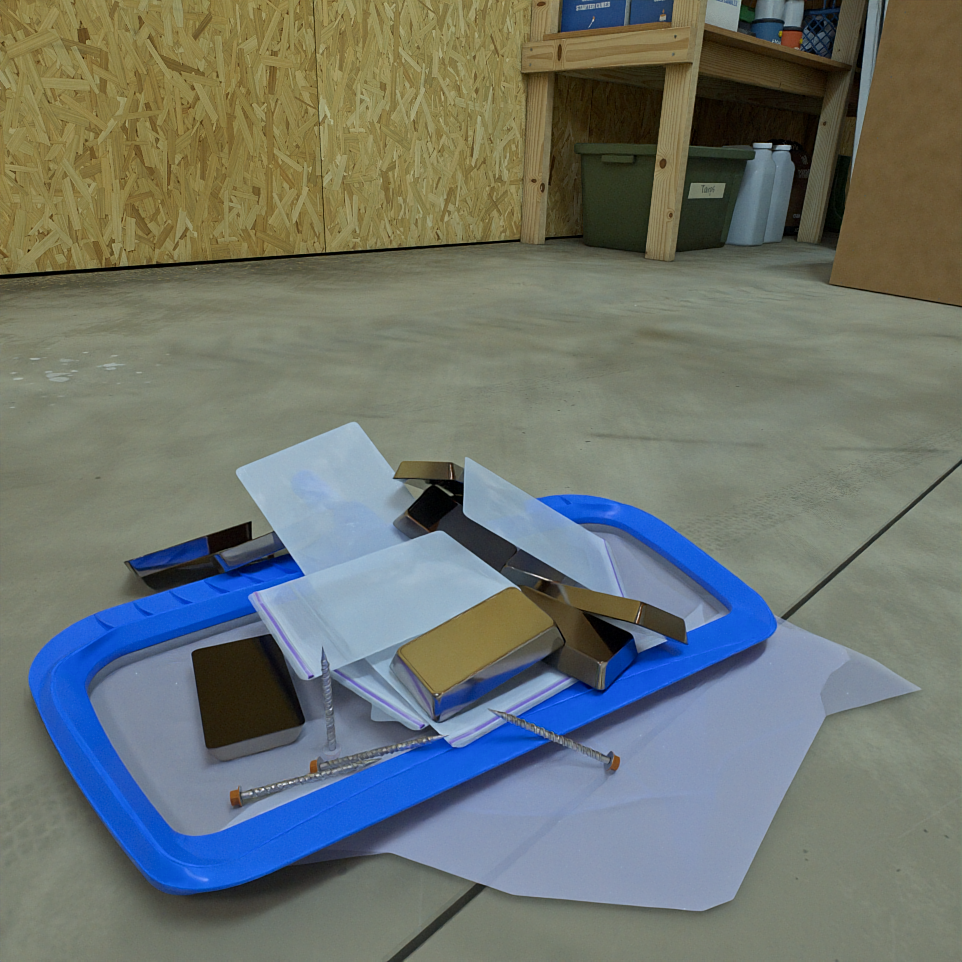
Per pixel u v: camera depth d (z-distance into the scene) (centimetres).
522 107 257.0
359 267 200.5
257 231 202.1
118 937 28.5
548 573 48.8
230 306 144.4
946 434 87.2
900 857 33.0
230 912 29.6
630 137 303.7
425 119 230.0
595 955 28.4
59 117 162.1
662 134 225.6
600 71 260.7
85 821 33.3
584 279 193.7
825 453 80.0
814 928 29.8
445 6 223.1
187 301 147.7
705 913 30.2
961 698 43.2
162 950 28.1
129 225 178.7
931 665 46.0
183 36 174.8
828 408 95.2
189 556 50.1
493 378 103.1
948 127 167.7
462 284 179.2
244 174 194.9
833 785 36.7
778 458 78.1
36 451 73.2
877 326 147.4
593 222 265.9
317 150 207.5
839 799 35.9
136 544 56.7
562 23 247.2
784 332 138.9
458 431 82.6
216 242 194.9
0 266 162.5
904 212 179.1
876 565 57.5
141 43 169.1
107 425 80.6
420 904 30.1
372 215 226.6
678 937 29.2
